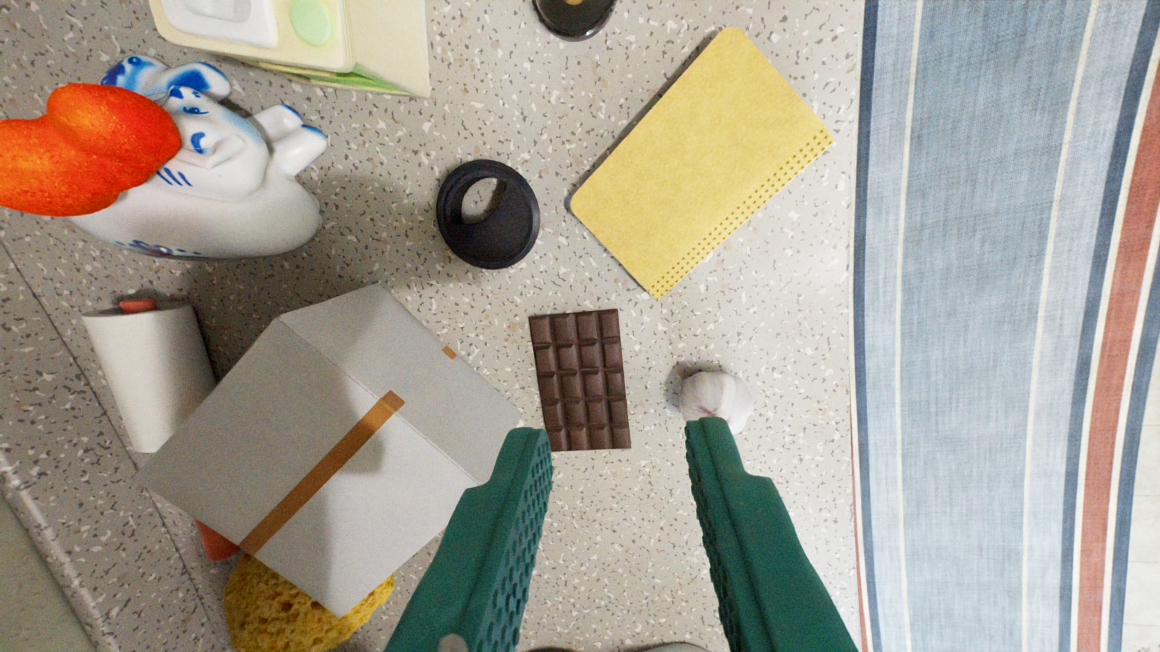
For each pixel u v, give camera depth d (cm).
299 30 21.3
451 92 30.4
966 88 103.7
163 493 29.4
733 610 7.4
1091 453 125.1
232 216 27.0
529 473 10.8
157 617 42.7
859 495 135.4
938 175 108.8
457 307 34.9
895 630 147.8
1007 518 132.8
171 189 25.8
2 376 35.6
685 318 33.4
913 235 113.0
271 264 35.3
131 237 27.3
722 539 8.2
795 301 32.3
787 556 7.7
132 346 32.9
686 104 27.9
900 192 110.5
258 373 26.3
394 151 31.9
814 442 35.4
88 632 39.5
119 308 35.0
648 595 41.4
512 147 31.0
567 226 32.2
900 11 100.7
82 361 39.3
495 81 29.9
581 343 34.4
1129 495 127.5
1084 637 141.1
